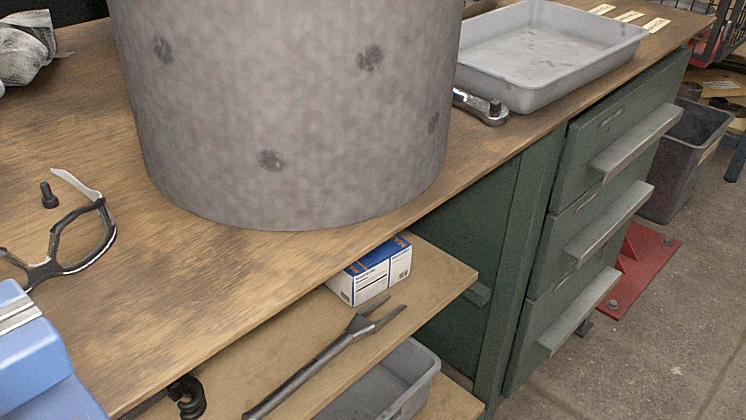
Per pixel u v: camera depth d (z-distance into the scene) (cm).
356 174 49.6
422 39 46.2
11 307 26.7
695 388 137.3
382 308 91.6
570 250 98.0
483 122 69.2
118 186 56.2
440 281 96.9
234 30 41.0
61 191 55.3
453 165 61.3
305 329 87.6
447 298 94.0
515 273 93.8
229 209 50.7
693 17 103.4
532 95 68.8
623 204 109.3
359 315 87.7
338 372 81.5
